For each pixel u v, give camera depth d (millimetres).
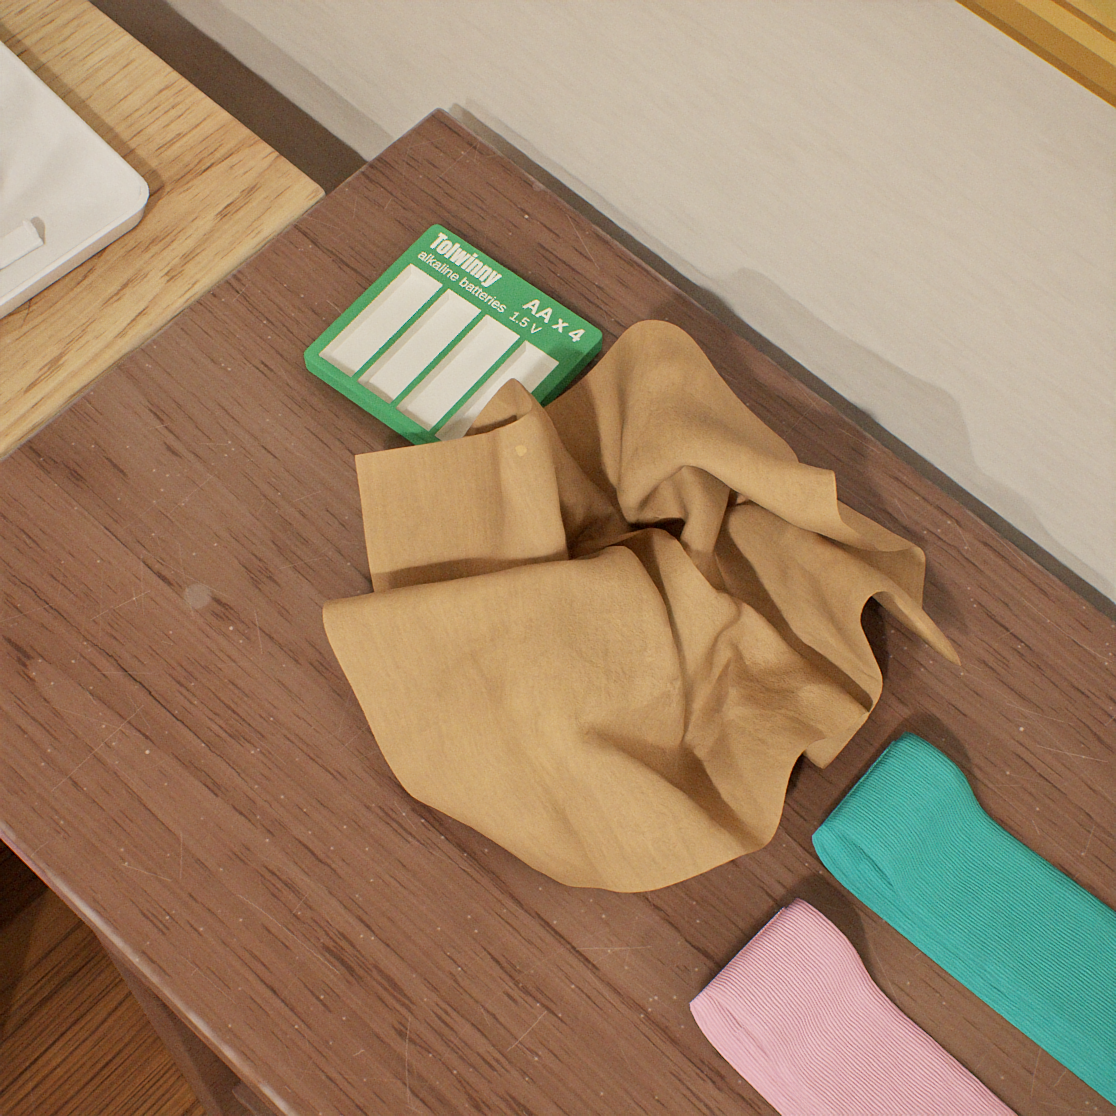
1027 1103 679
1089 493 747
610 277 820
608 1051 686
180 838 719
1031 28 570
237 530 771
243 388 798
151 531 771
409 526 743
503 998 694
